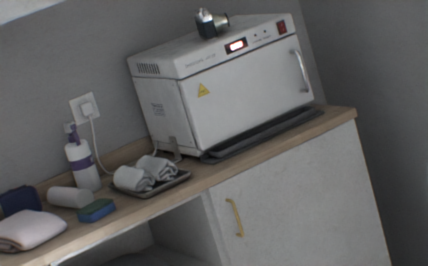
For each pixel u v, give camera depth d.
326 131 3.096
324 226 3.118
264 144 3.034
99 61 3.197
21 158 3.091
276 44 3.101
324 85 3.627
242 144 3.028
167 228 3.203
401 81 3.253
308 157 3.065
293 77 3.143
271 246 3.023
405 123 3.318
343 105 3.576
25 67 3.074
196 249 3.078
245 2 3.452
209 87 2.994
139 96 3.220
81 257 3.208
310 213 3.086
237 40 3.028
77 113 3.164
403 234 3.562
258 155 2.964
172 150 3.167
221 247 2.958
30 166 3.108
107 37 3.204
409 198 3.454
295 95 3.152
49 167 3.141
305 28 3.586
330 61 3.540
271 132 3.077
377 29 3.255
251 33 3.053
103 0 3.187
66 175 3.151
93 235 2.718
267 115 3.105
